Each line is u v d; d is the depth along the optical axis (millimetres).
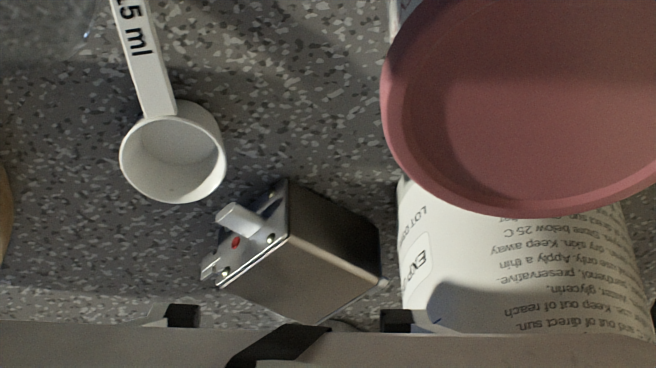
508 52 213
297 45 310
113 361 214
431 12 204
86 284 414
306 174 361
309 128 341
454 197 250
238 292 368
